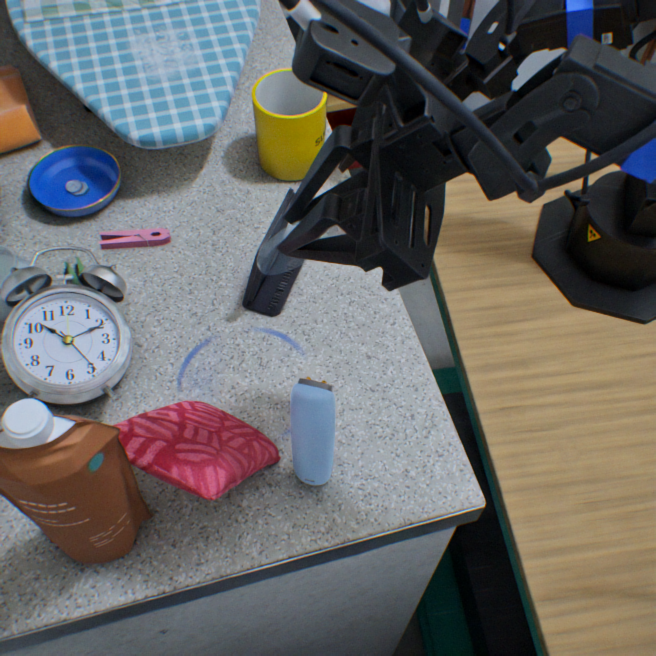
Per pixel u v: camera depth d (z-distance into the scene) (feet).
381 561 2.355
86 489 1.662
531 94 1.227
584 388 2.756
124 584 1.997
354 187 1.648
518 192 1.301
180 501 2.125
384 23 1.277
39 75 3.098
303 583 2.310
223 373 2.354
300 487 2.156
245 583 2.104
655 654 2.262
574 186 3.311
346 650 3.505
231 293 2.522
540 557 2.413
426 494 2.155
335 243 1.583
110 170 2.779
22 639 1.952
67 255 2.592
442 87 1.075
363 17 1.260
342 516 2.113
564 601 2.340
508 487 2.540
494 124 1.278
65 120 2.957
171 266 2.578
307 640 3.054
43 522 1.753
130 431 1.810
